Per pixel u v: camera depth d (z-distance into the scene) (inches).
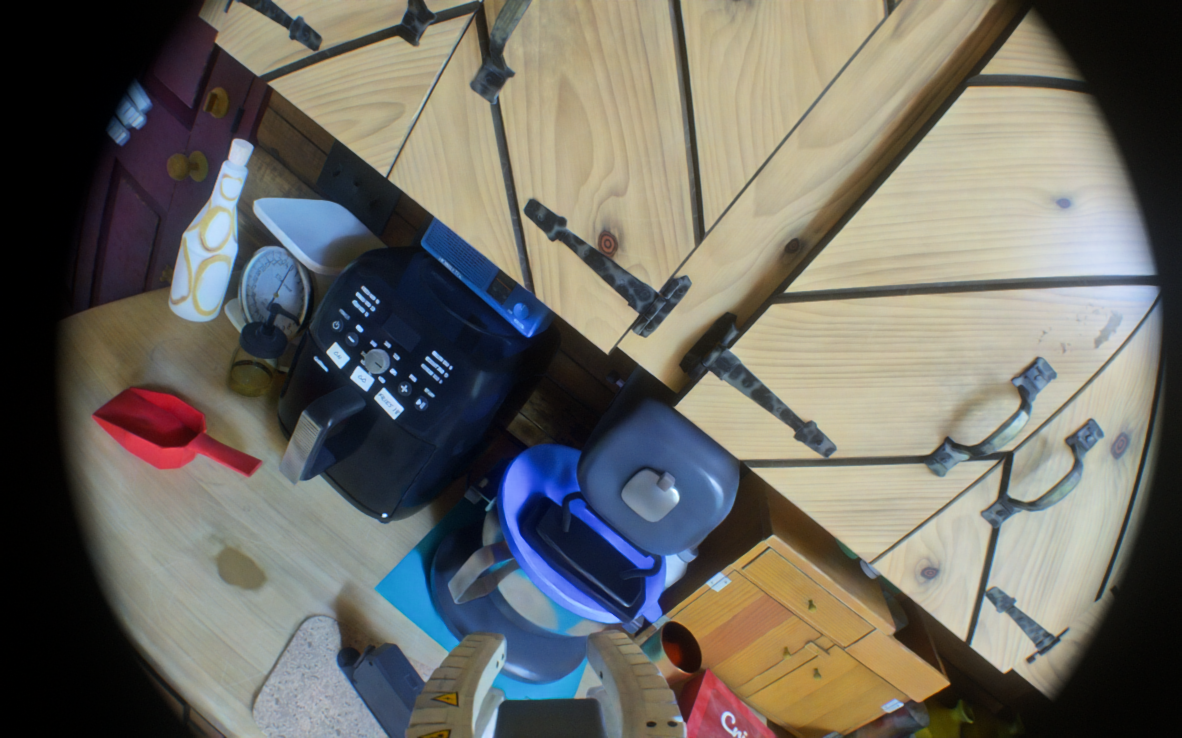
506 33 13.25
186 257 24.23
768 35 12.92
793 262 15.75
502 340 24.08
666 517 17.79
